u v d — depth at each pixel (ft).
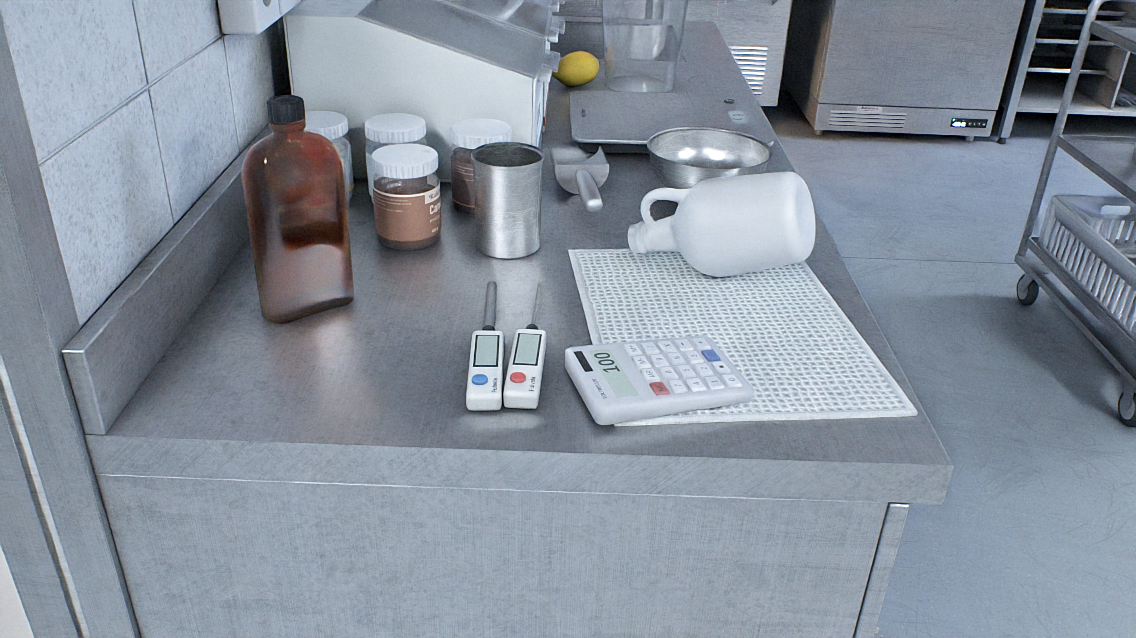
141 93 2.762
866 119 13.641
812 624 2.774
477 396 2.593
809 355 2.917
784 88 16.016
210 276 3.171
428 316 3.072
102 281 2.564
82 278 2.456
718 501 2.547
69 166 2.371
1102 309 8.075
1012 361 8.597
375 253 3.463
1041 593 6.093
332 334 2.956
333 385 2.711
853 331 3.055
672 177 3.830
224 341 2.900
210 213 3.150
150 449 2.492
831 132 14.177
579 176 3.877
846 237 10.867
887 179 12.535
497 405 2.607
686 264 3.443
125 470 2.529
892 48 13.091
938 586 6.125
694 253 3.217
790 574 2.676
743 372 2.822
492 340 2.836
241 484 2.546
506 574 2.693
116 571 2.682
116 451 2.498
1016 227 11.280
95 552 2.645
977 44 13.041
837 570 2.665
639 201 3.967
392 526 2.610
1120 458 7.372
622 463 2.488
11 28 2.099
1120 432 7.677
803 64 14.479
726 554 2.642
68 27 2.338
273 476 2.530
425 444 2.485
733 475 2.502
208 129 3.279
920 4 12.791
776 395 2.720
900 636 5.751
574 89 5.372
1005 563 6.325
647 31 6.915
